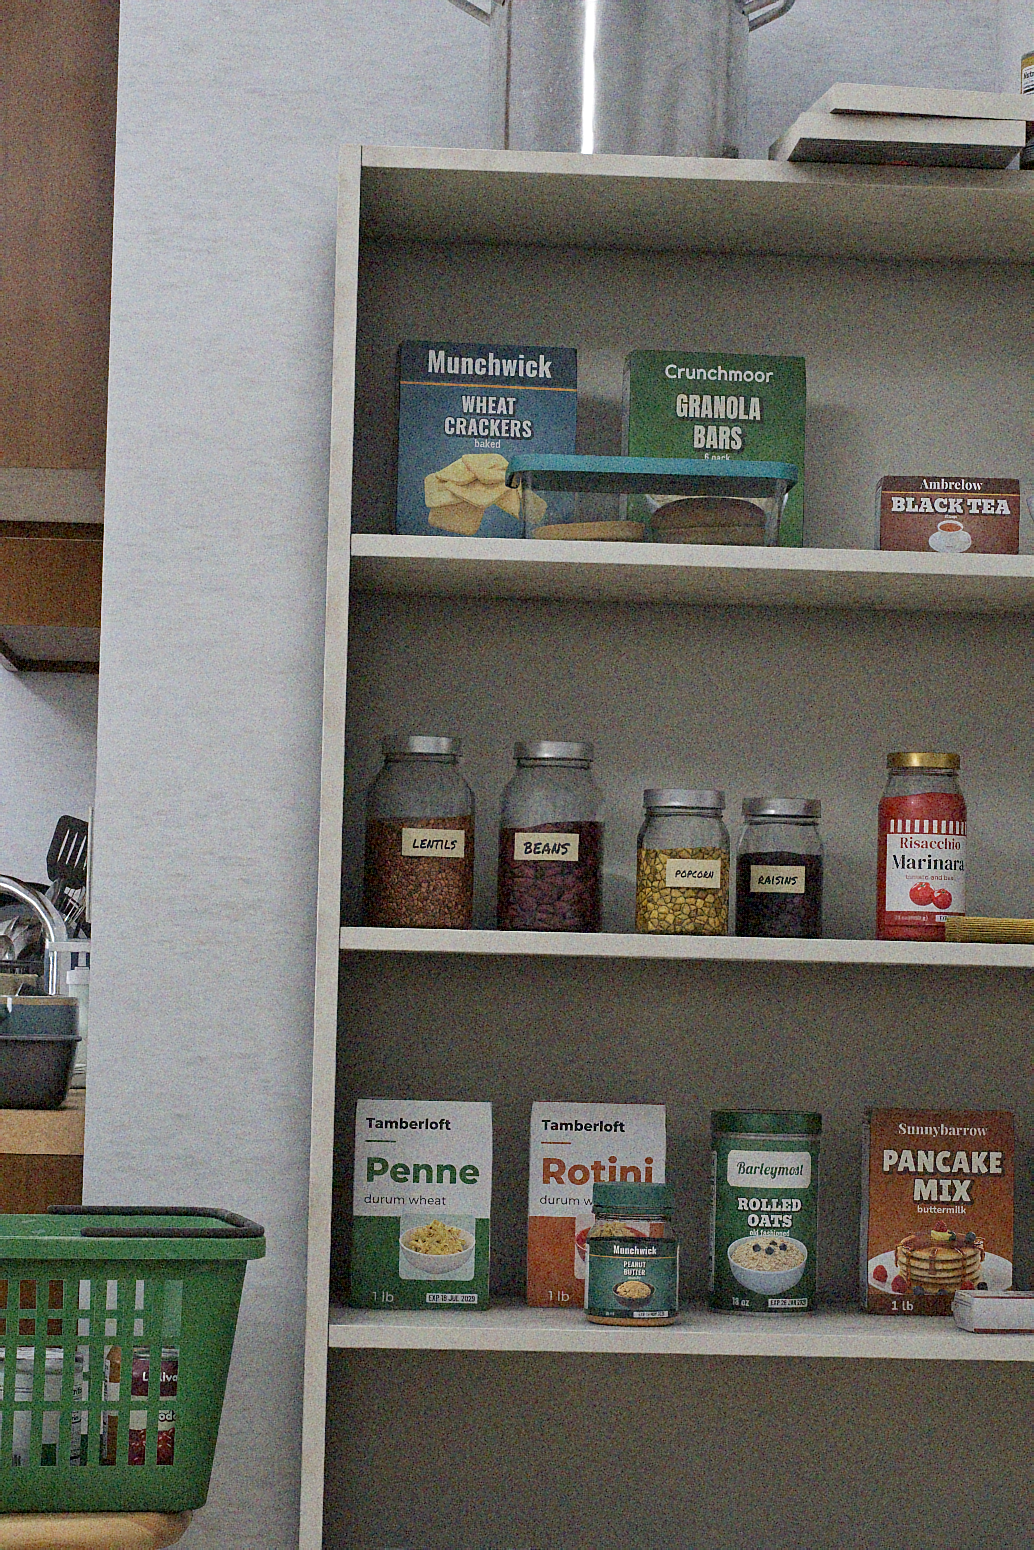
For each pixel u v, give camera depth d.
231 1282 3.086
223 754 3.456
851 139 3.091
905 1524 3.439
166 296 3.476
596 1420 3.427
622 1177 3.311
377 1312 3.221
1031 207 3.251
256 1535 3.419
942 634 3.486
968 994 3.469
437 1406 3.419
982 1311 3.168
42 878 6.024
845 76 3.526
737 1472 3.432
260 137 3.490
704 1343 3.116
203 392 3.474
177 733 3.455
